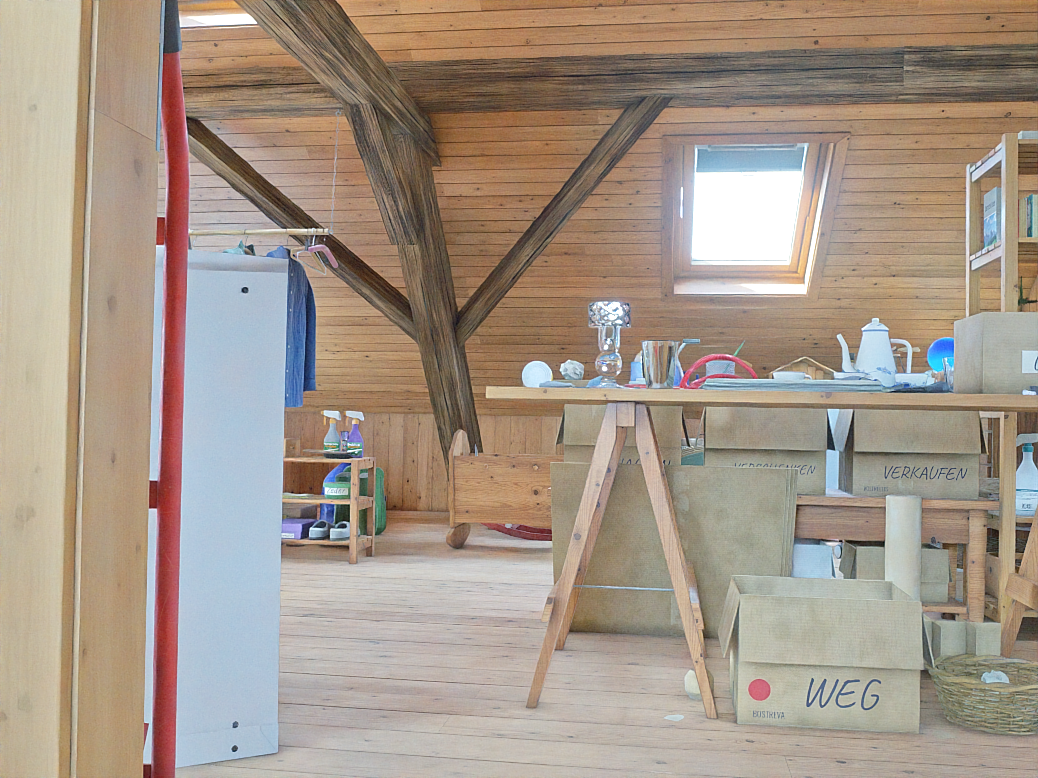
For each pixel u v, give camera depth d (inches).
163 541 41.98
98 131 28.26
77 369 27.75
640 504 121.97
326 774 76.41
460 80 185.75
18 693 27.25
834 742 86.34
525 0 174.12
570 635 127.71
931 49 173.66
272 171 214.50
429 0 175.89
